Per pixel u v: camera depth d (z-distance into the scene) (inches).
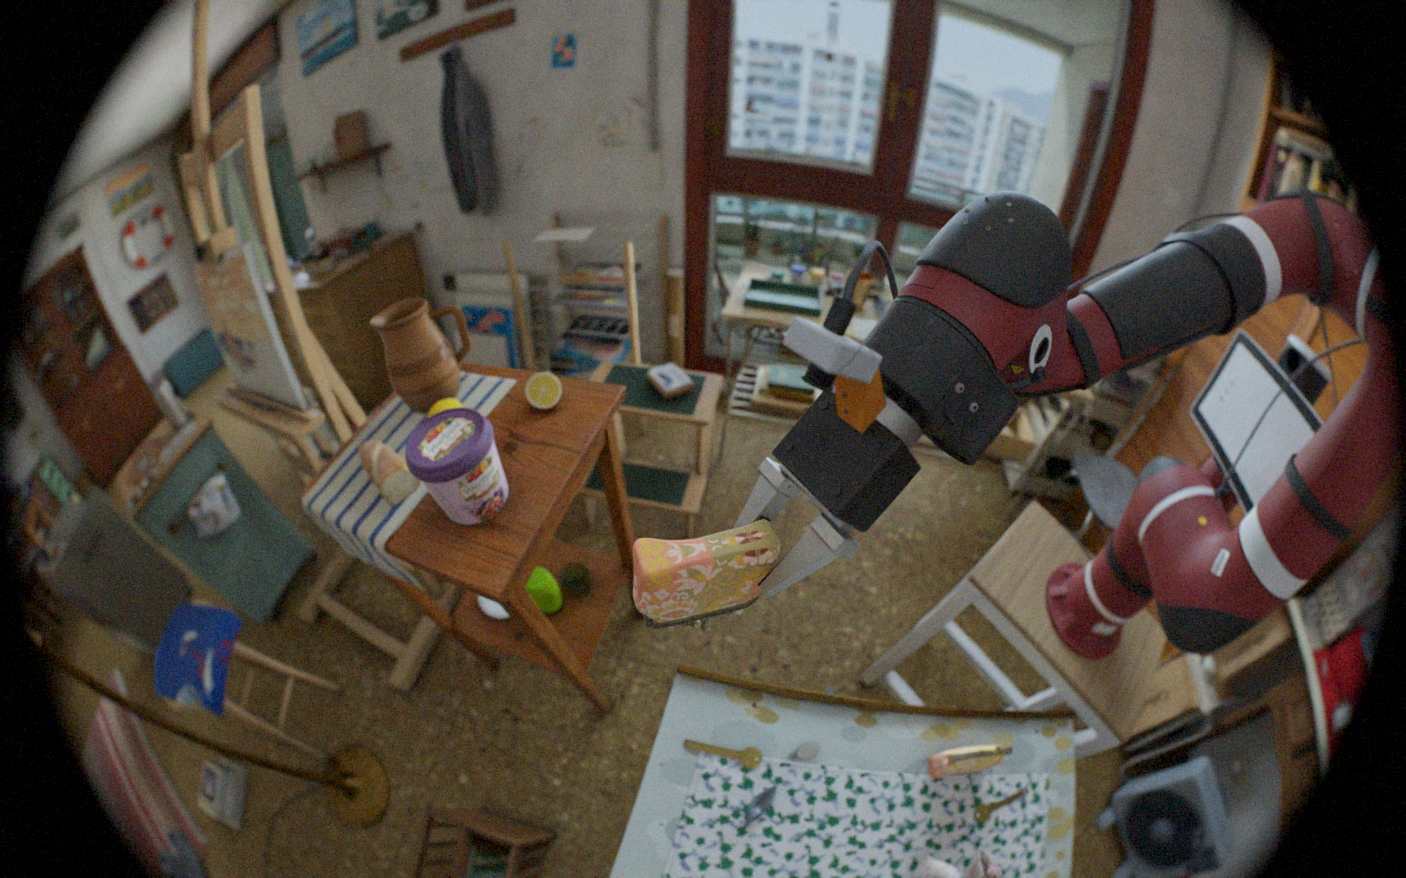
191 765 21.22
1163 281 8.18
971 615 49.55
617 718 41.26
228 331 23.88
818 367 8.12
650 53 41.68
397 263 68.38
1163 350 9.04
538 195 60.87
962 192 110.21
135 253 50.32
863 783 16.46
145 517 21.28
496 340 76.87
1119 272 9.80
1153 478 14.90
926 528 60.05
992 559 26.85
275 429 25.01
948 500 63.89
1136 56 20.58
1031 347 8.70
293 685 36.54
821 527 9.83
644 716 41.61
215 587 31.29
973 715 18.00
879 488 9.46
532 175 58.40
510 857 21.91
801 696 19.61
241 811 20.88
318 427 57.93
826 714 19.26
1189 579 10.49
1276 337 18.25
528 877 25.99
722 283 91.54
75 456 39.15
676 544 10.12
